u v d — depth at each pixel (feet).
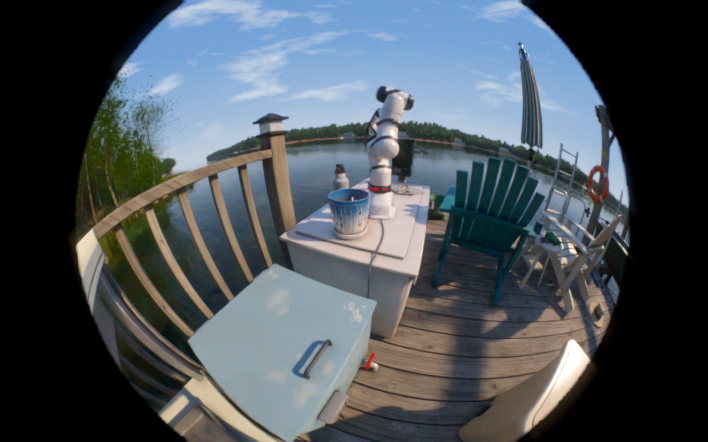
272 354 1.148
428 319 2.989
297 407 0.716
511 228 2.605
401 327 2.913
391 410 1.424
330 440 0.930
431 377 1.853
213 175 1.524
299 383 0.928
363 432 1.084
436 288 3.724
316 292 1.891
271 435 0.822
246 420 0.641
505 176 2.170
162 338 0.777
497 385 1.203
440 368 1.969
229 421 0.525
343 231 2.267
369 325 1.792
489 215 2.899
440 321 2.889
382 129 2.444
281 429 0.489
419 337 2.649
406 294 2.017
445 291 3.595
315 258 2.377
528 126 2.901
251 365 0.994
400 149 6.369
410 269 1.815
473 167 2.505
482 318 2.676
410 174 6.706
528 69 1.777
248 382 0.827
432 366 2.046
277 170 2.349
